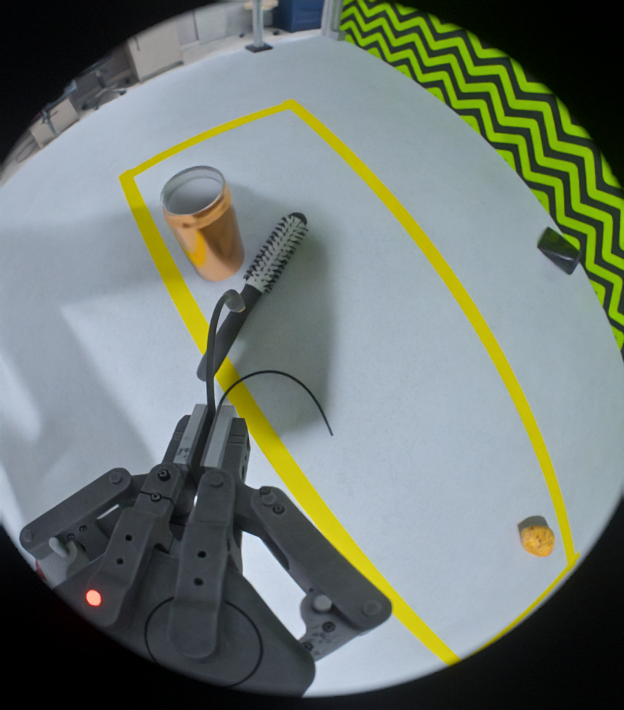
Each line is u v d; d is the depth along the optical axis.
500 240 0.462
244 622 0.055
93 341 0.387
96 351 0.385
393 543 0.354
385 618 0.055
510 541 0.354
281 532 0.081
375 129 0.499
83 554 0.071
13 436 0.342
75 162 0.460
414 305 0.423
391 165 0.478
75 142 0.475
